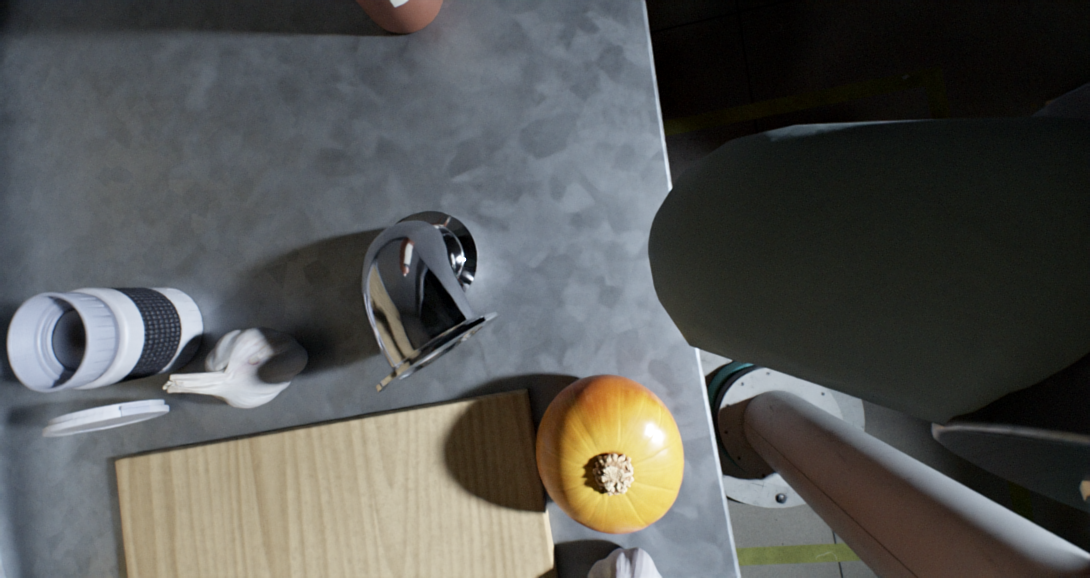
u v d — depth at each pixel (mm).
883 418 1058
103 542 317
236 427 309
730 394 968
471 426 276
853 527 564
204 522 295
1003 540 412
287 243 311
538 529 268
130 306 275
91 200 332
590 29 292
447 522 275
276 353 272
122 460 305
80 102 337
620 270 281
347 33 313
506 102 297
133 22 335
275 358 271
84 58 339
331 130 311
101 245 329
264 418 307
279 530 288
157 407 292
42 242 335
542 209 290
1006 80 1063
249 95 320
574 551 276
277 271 311
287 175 314
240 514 292
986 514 452
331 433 287
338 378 302
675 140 1150
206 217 320
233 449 295
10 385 333
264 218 314
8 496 329
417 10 288
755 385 963
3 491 329
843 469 617
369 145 307
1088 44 1044
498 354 289
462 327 193
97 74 337
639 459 215
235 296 314
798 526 1069
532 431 274
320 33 316
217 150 321
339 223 307
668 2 1170
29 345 265
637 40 288
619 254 282
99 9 339
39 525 324
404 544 278
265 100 319
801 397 951
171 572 296
